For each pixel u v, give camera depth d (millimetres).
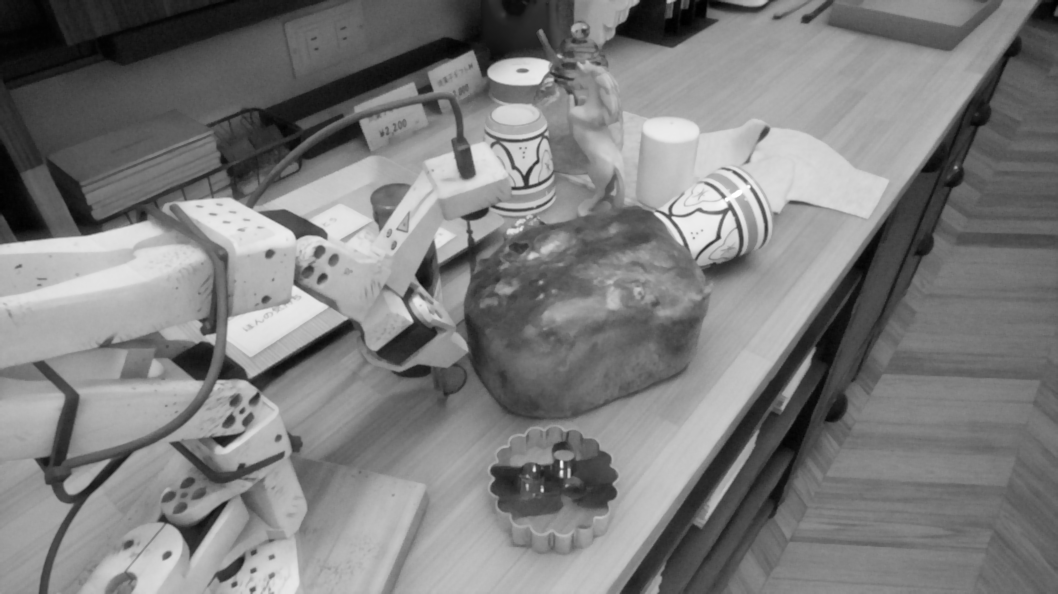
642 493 429
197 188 668
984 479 1415
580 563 394
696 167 725
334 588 368
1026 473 1423
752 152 732
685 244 554
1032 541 1305
